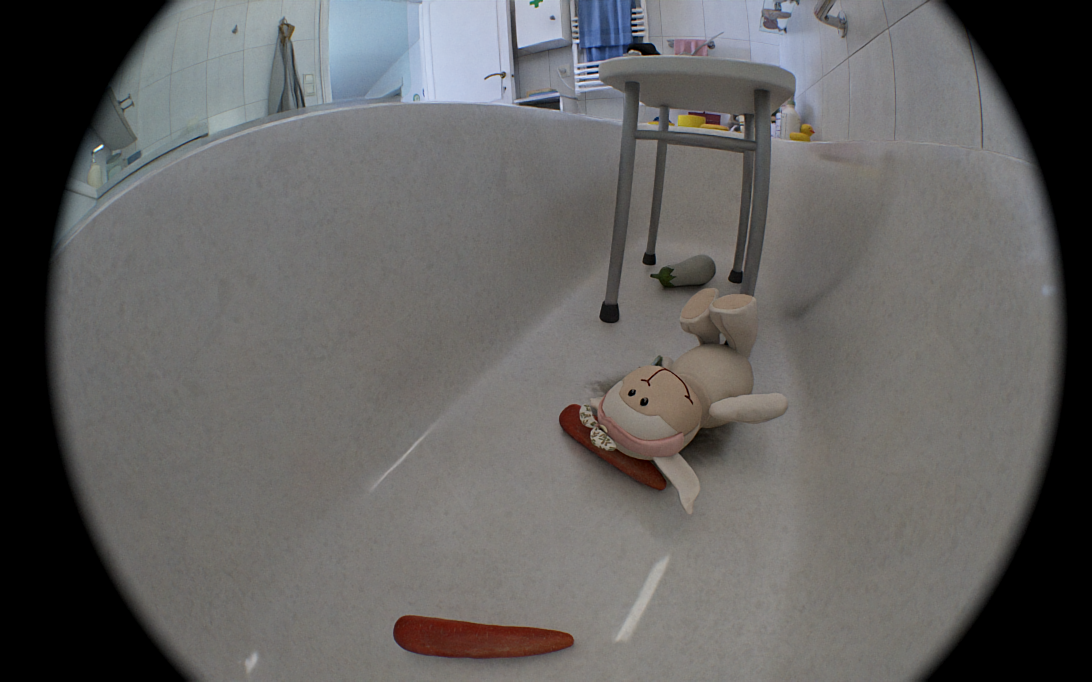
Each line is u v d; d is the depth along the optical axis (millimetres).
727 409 290
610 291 559
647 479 295
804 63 550
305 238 221
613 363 488
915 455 110
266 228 182
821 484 223
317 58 990
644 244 916
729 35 925
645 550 243
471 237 422
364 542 239
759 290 666
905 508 95
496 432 381
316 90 1113
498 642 153
